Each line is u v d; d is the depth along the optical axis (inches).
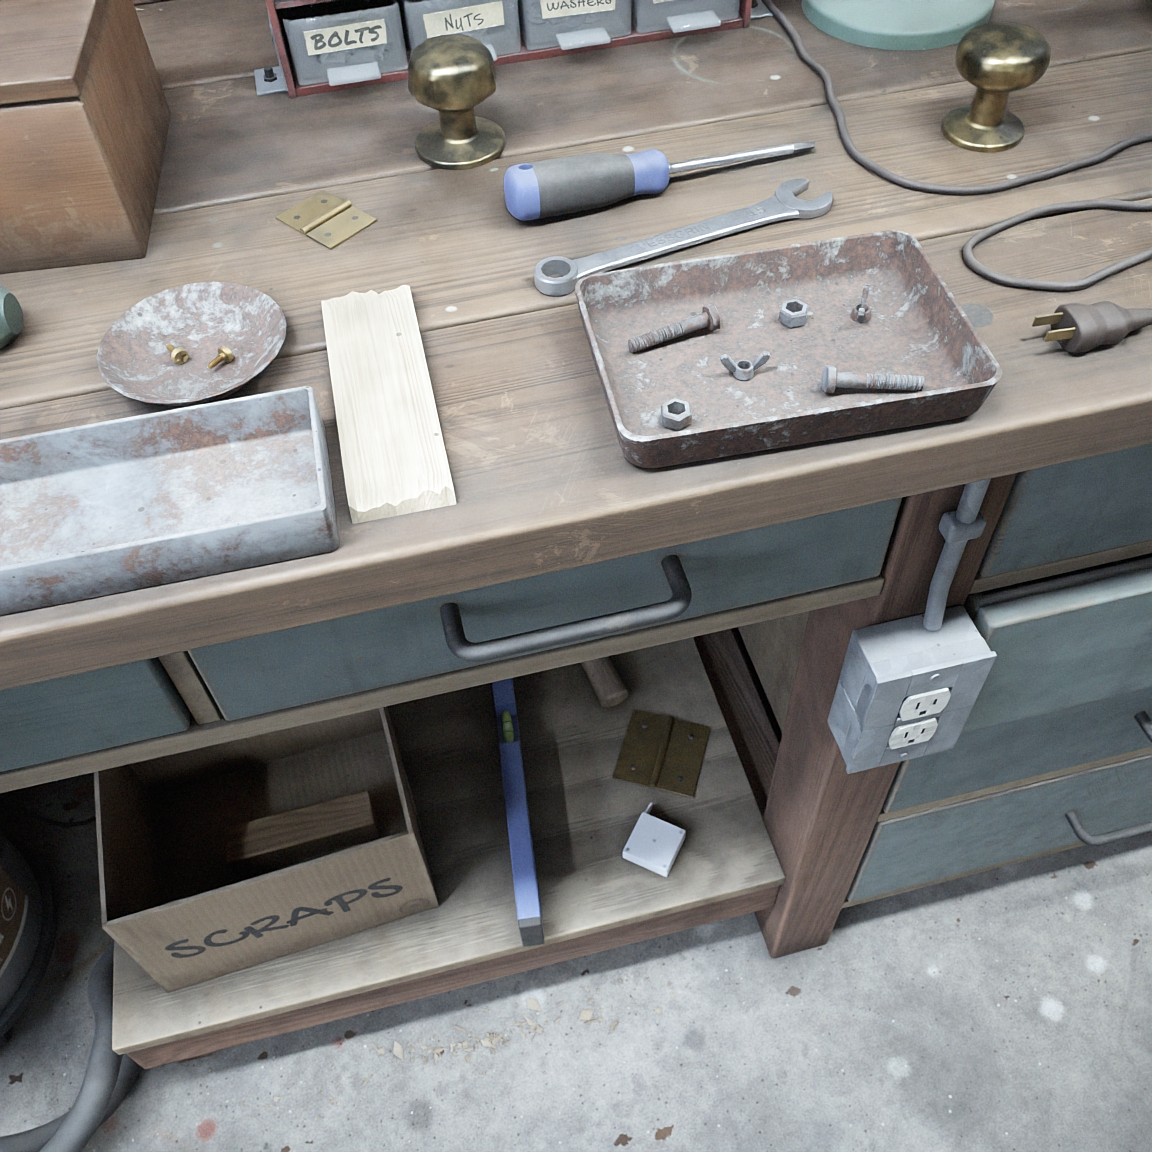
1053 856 52.18
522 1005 48.76
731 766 46.96
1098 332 22.19
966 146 27.55
